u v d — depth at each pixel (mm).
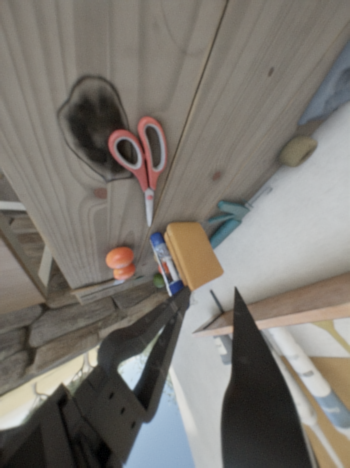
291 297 334
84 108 118
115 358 64
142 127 140
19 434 56
